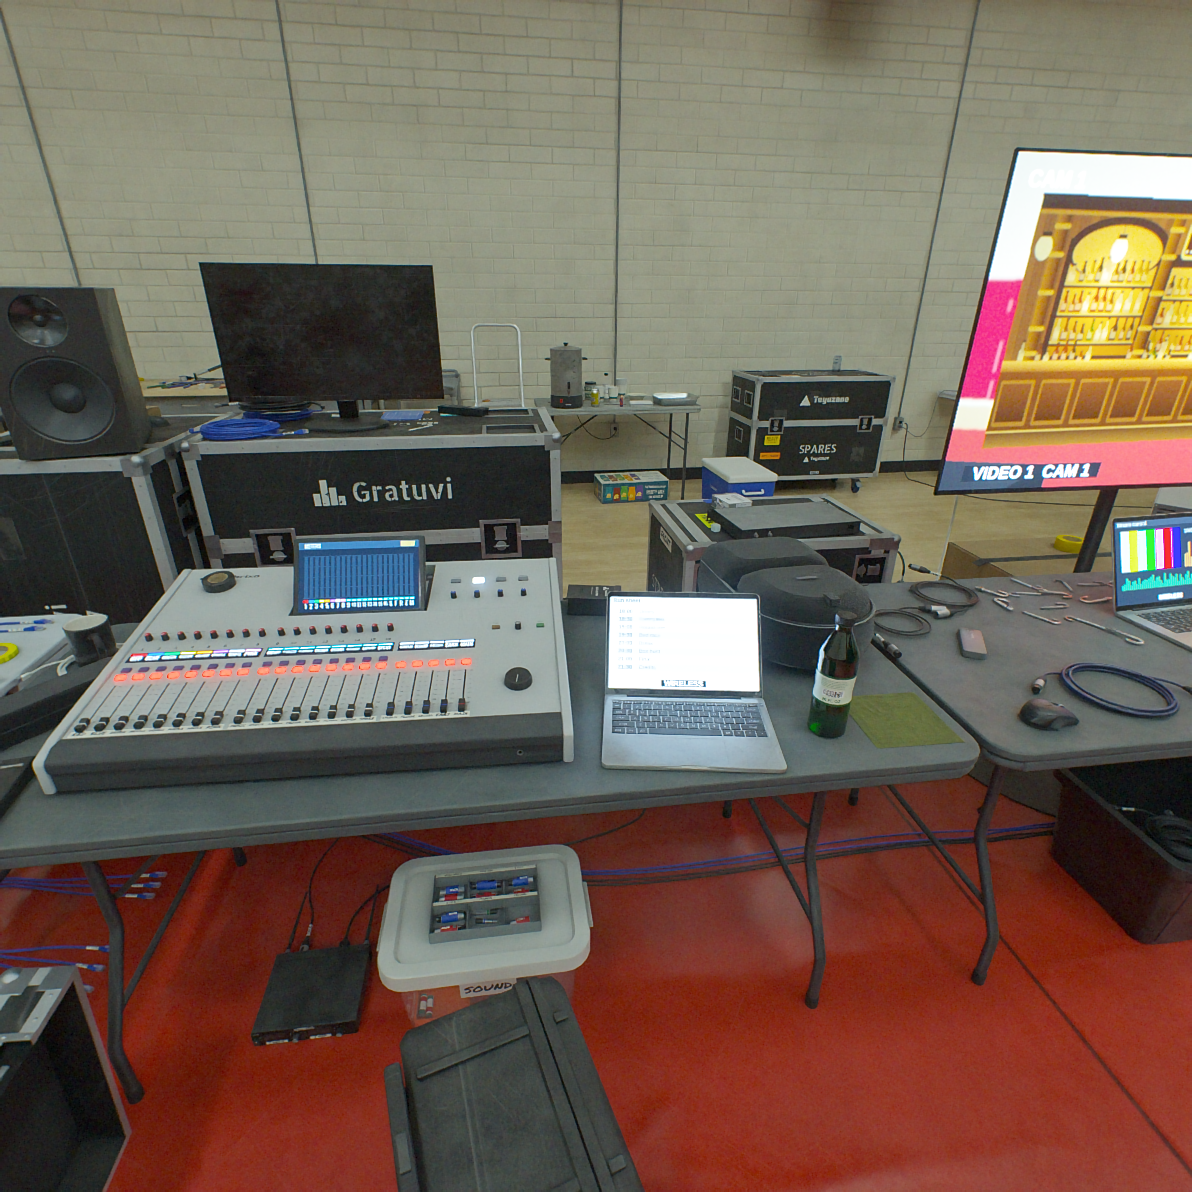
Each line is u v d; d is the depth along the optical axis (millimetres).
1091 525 2185
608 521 4760
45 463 1632
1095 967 1597
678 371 5480
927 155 5095
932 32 4765
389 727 1088
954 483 1882
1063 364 1774
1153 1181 1210
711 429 5728
